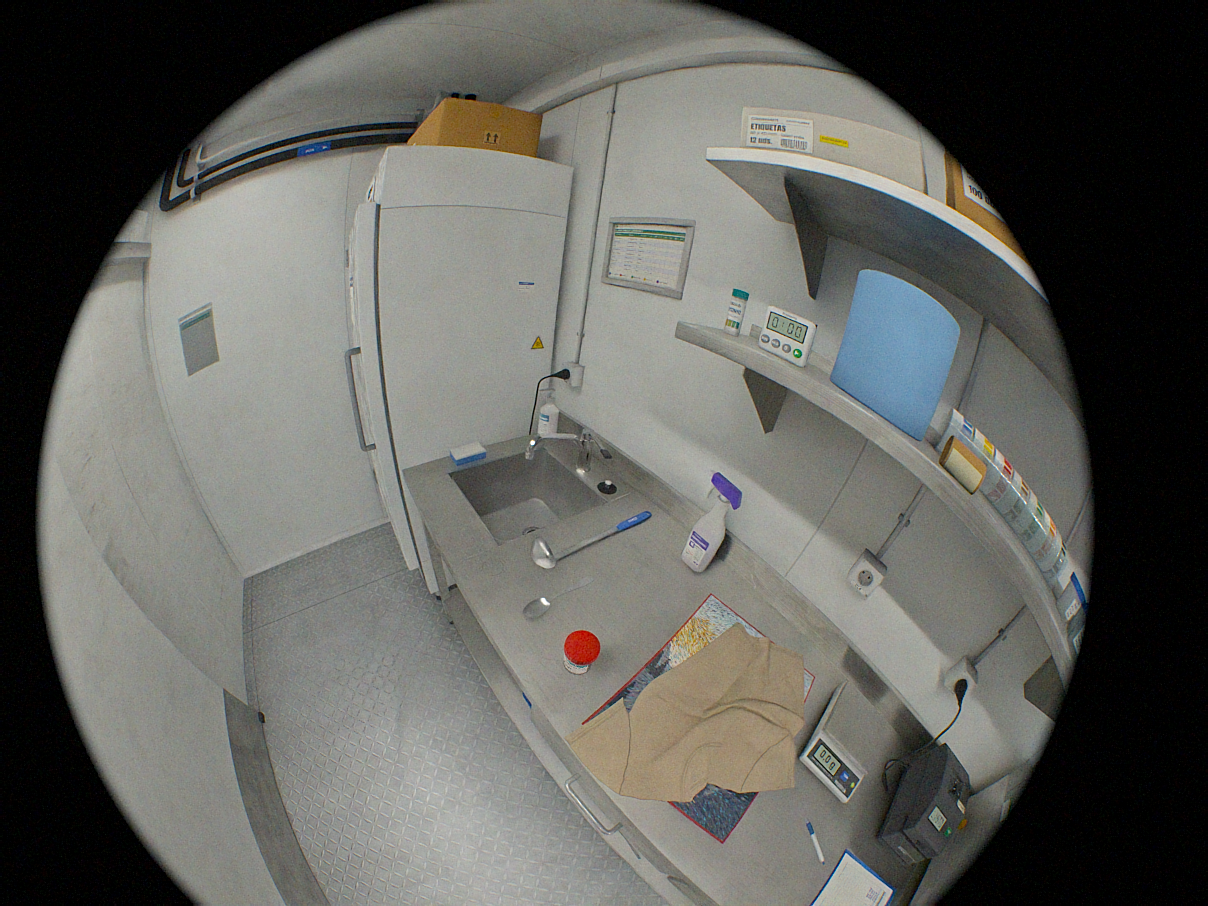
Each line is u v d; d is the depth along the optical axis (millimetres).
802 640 689
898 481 443
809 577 692
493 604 709
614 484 1098
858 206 176
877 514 504
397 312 786
